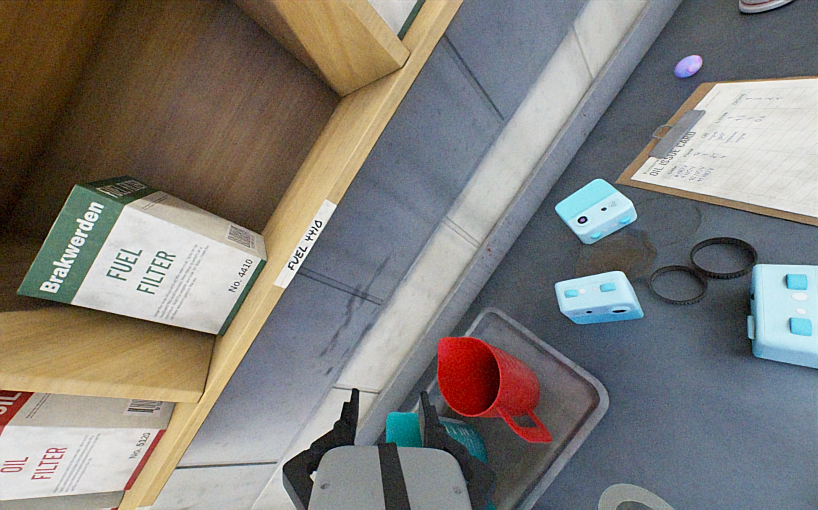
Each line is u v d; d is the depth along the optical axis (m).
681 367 0.368
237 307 0.280
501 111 0.509
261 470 0.582
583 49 0.542
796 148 0.372
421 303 0.609
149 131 0.298
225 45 0.300
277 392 0.524
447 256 0.589
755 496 0.290
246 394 0.494
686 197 0.439
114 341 0.236
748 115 0.424
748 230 0.376
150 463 0.284
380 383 0.649
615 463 0.375
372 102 0.238
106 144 0.287
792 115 0.388
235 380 0.473
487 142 0.522
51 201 0.285
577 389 0.437
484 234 0.616
